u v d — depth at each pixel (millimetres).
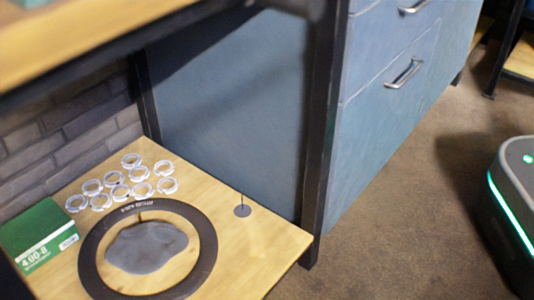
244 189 1228
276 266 996
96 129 1252
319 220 1049
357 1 708
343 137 916
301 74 867
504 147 1165
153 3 355
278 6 377
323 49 749
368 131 1042
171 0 369
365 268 1172
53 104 1105
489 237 1185
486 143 1578
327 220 1070
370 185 1415
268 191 1158
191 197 1160
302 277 1153
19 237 961
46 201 1050
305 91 884
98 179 1210
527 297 1027
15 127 1038
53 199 1149
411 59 1090
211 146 1219
